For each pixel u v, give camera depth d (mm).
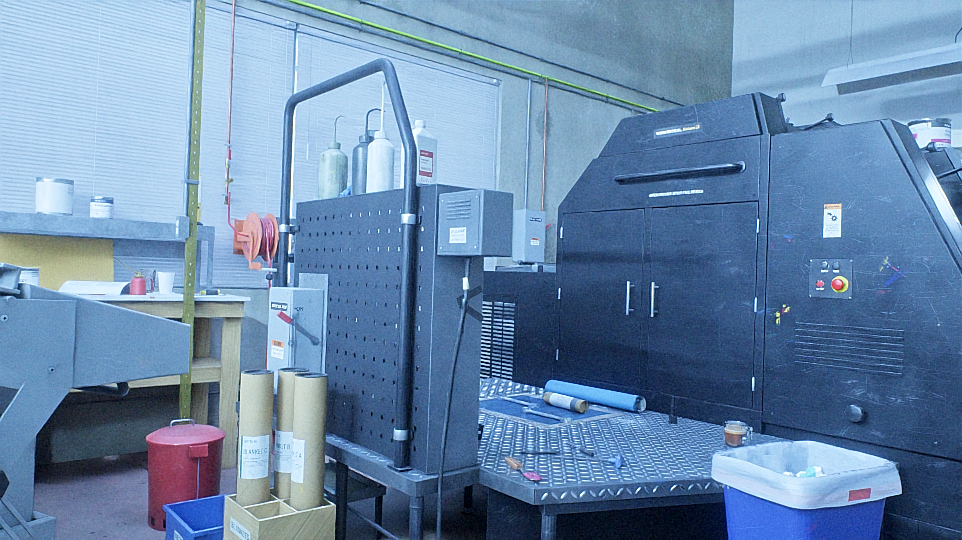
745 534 1653
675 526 2382
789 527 1547
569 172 6249
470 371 2017
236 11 4278
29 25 3596
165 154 4037
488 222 1783
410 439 1988
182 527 2490
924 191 2258
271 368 2442
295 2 4496
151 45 3979
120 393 1137
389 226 2112
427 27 5206
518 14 5811
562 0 6155
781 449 1839
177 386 4075
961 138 3213
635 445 2361
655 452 2274
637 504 1935
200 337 4033
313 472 2091
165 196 4045
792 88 7463
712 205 2824
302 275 2556
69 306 911
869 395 2342
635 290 3109
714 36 7768
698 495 1992
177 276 4095
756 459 1791
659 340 3001
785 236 2585
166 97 4036
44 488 3256
